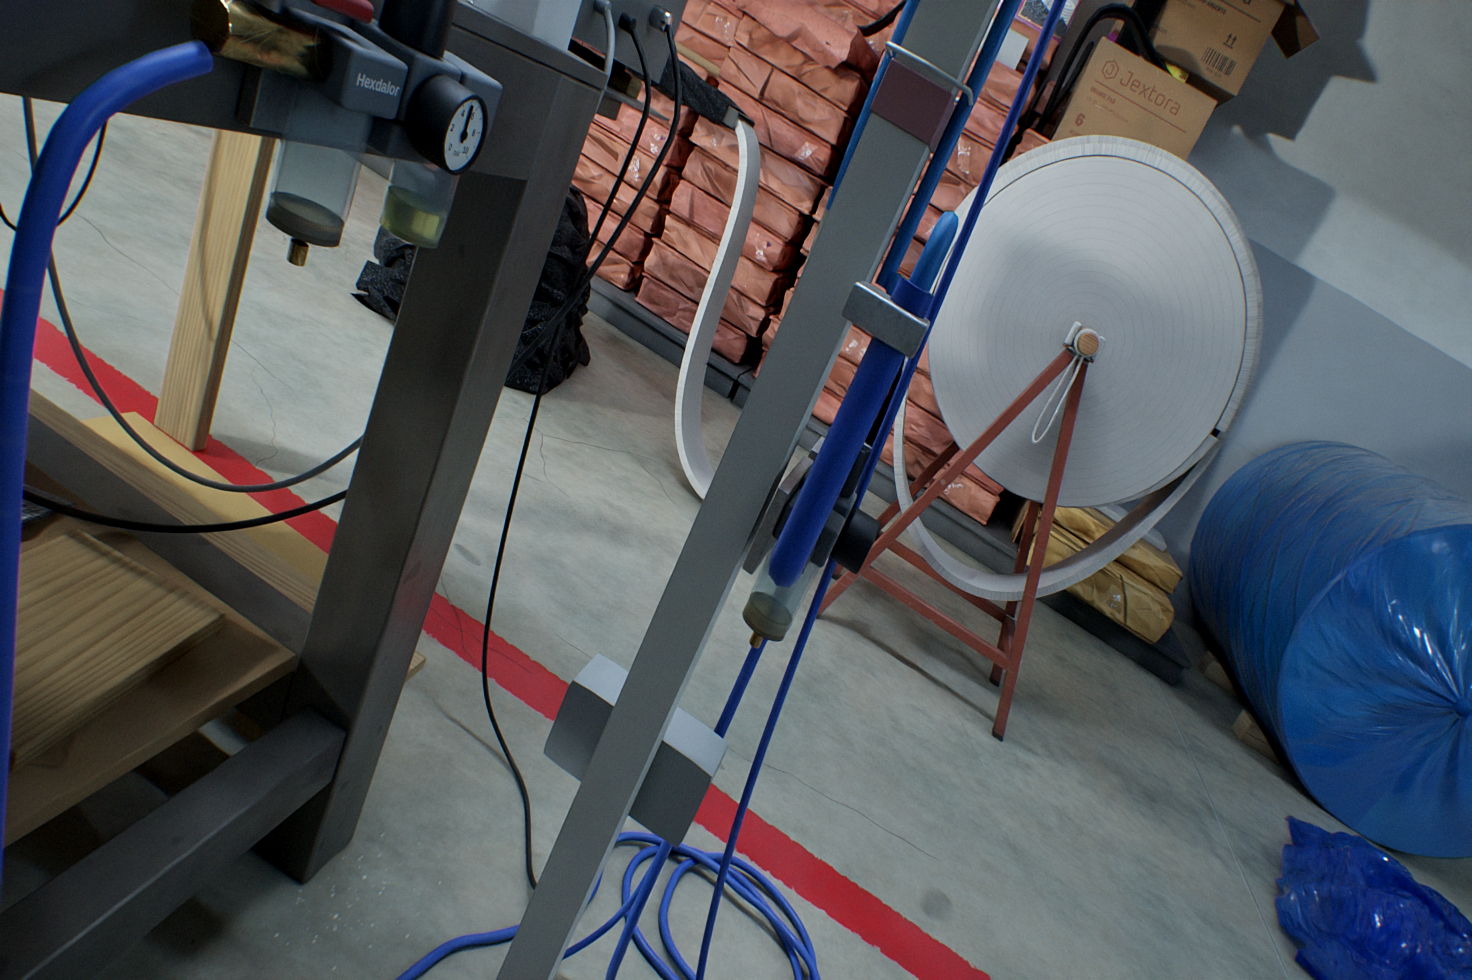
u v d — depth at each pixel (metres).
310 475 1.019
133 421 1.422
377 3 0.469
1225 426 1.878
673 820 0.743
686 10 3.567
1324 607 2.678
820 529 0.505
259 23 0.361
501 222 0.716
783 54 3.056
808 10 2.928
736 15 3.540
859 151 0.562
